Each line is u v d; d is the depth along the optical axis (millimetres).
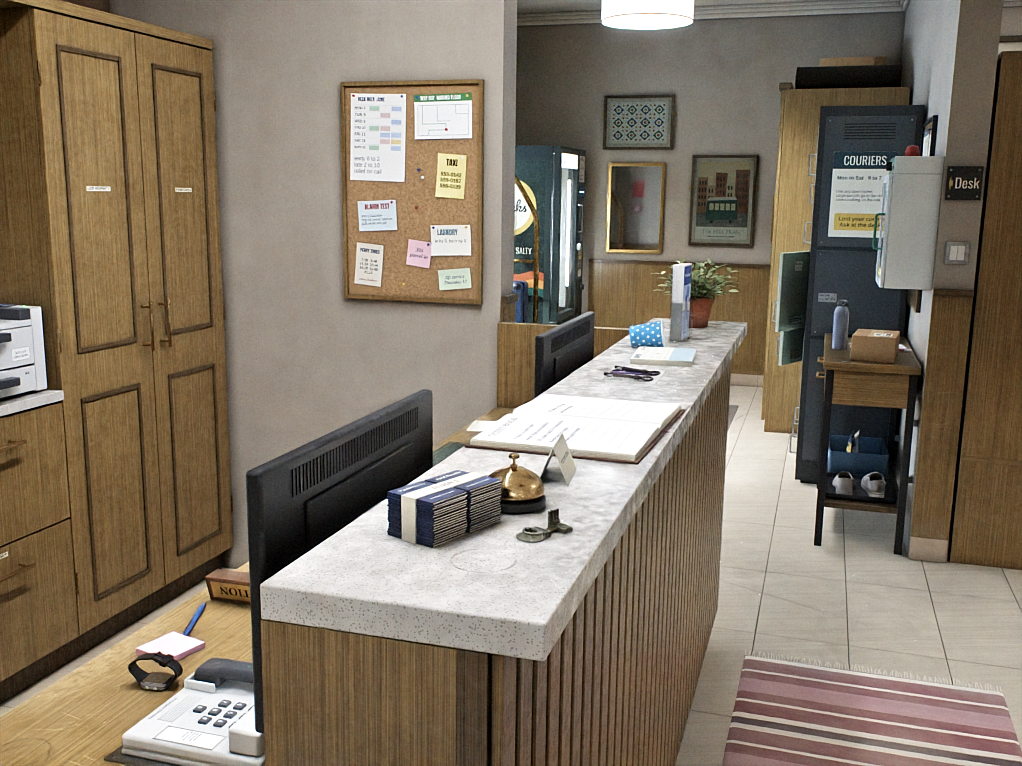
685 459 2315
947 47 4242
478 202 3488
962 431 4179
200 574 3941
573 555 1150
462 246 3539
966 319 4074
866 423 5258
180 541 3702
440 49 3455
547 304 7564
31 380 2983
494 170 3474
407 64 3499
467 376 3639
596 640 1445
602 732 1540
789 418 6540
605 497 1372
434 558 1135
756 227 7935
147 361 3449
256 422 3935
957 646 3474
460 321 3609
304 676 1059
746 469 5686
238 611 1818
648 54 7945
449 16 3425
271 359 3866
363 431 1418
